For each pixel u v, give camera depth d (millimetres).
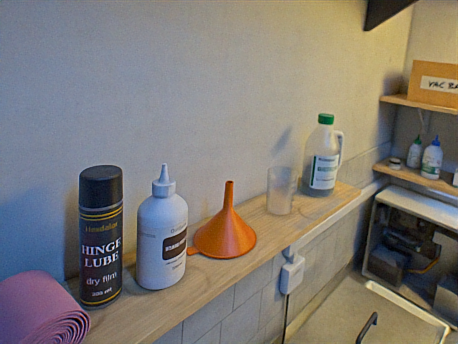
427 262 1391
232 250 555
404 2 1007
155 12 497
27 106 391
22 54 378
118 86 474
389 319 836
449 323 1170
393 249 1462
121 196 422
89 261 408
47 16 389
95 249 406
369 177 1410
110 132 478
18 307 340
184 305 443
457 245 1150
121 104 483
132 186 524
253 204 750
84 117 445
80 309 358
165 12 510
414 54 1485
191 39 559
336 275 1312
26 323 323
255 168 773
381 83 1331
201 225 641
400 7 1016
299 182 904
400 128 1554
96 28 435
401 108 1543
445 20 1391
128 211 526
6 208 395
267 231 645
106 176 398
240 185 741
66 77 418
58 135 424
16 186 399
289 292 950
